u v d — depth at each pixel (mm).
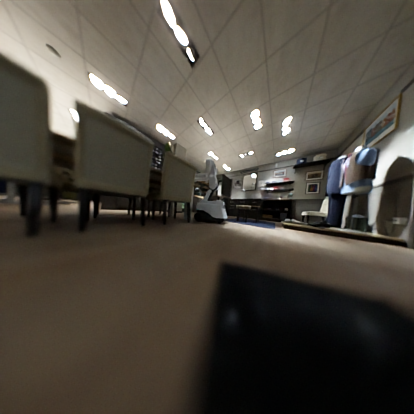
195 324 200
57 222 860
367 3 884
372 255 721
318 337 190
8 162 490
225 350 160
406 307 281
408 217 1079
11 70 445
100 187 759
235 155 3611
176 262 417
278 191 3729
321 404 120
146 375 135
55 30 1198
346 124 2055
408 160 1138
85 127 652
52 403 109
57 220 929
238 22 1049
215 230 1124
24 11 1080
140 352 155
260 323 206
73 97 2011
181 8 1001
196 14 1026
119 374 133
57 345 154
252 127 2355
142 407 112
